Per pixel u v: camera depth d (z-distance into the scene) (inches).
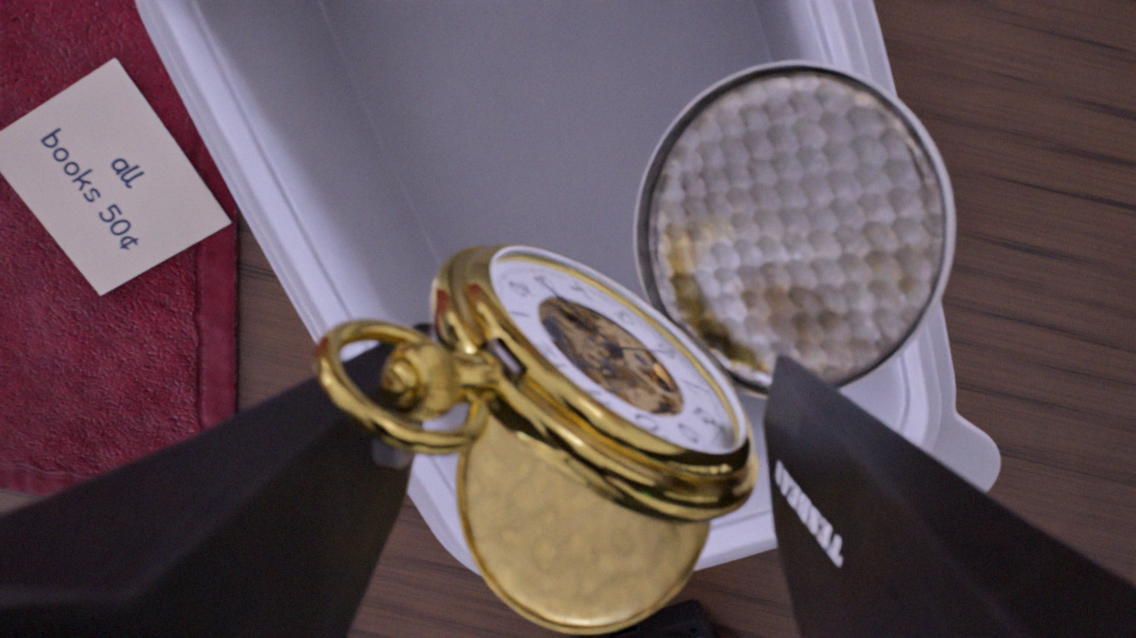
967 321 9.11
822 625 3.18
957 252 8.80
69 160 8.92
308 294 6.57
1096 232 8.61
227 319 9.65
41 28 8.43
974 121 8.24
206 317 9.66
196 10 6.02
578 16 8.07
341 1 8.16
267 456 2.57
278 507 2.53
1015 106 8.16
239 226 9.25
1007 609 2.12
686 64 8.18
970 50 7.98
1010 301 8.98
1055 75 8.02
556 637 11.41
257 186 6.29
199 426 10.29
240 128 6.28
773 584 10.78
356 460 3.09
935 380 6.50
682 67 8.19
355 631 11.62
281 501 2.54
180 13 5.93
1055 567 2.33
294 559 2.70
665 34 8.08
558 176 8.73
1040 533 2.51
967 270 8.87
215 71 6.16
